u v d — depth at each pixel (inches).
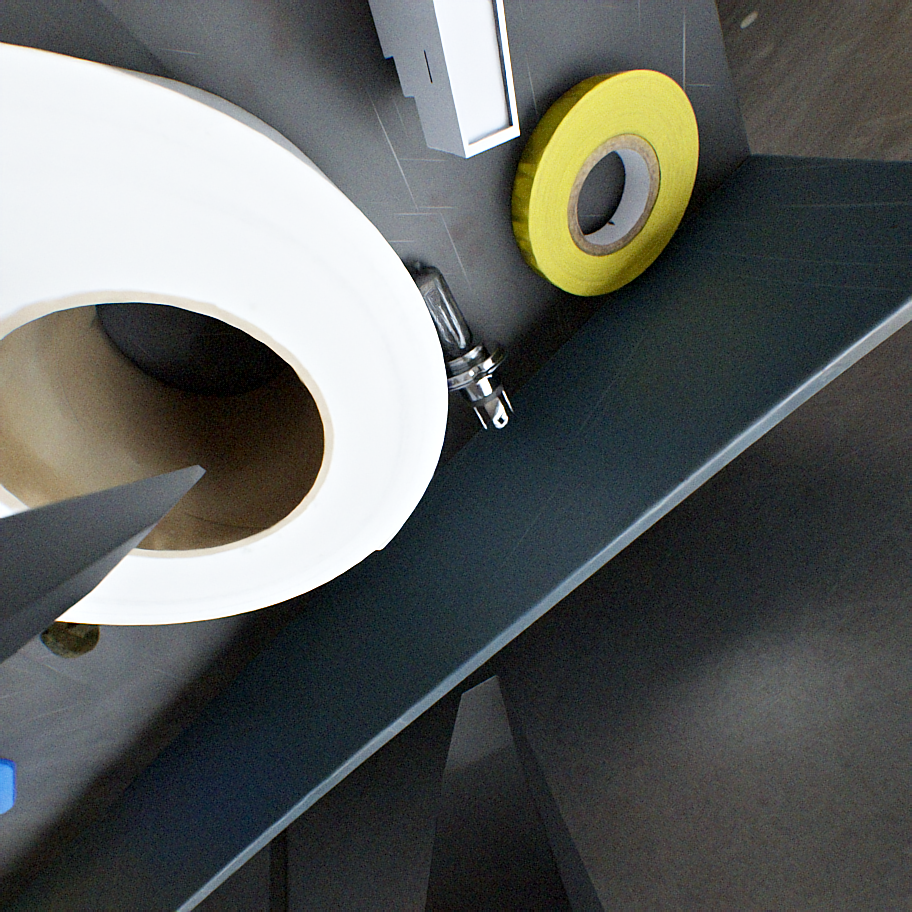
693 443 7.42
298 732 10.97
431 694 8.89
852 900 8.38
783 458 11.92
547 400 10.13
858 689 9.31
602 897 10.63
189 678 13.51
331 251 4.09
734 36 20.72
